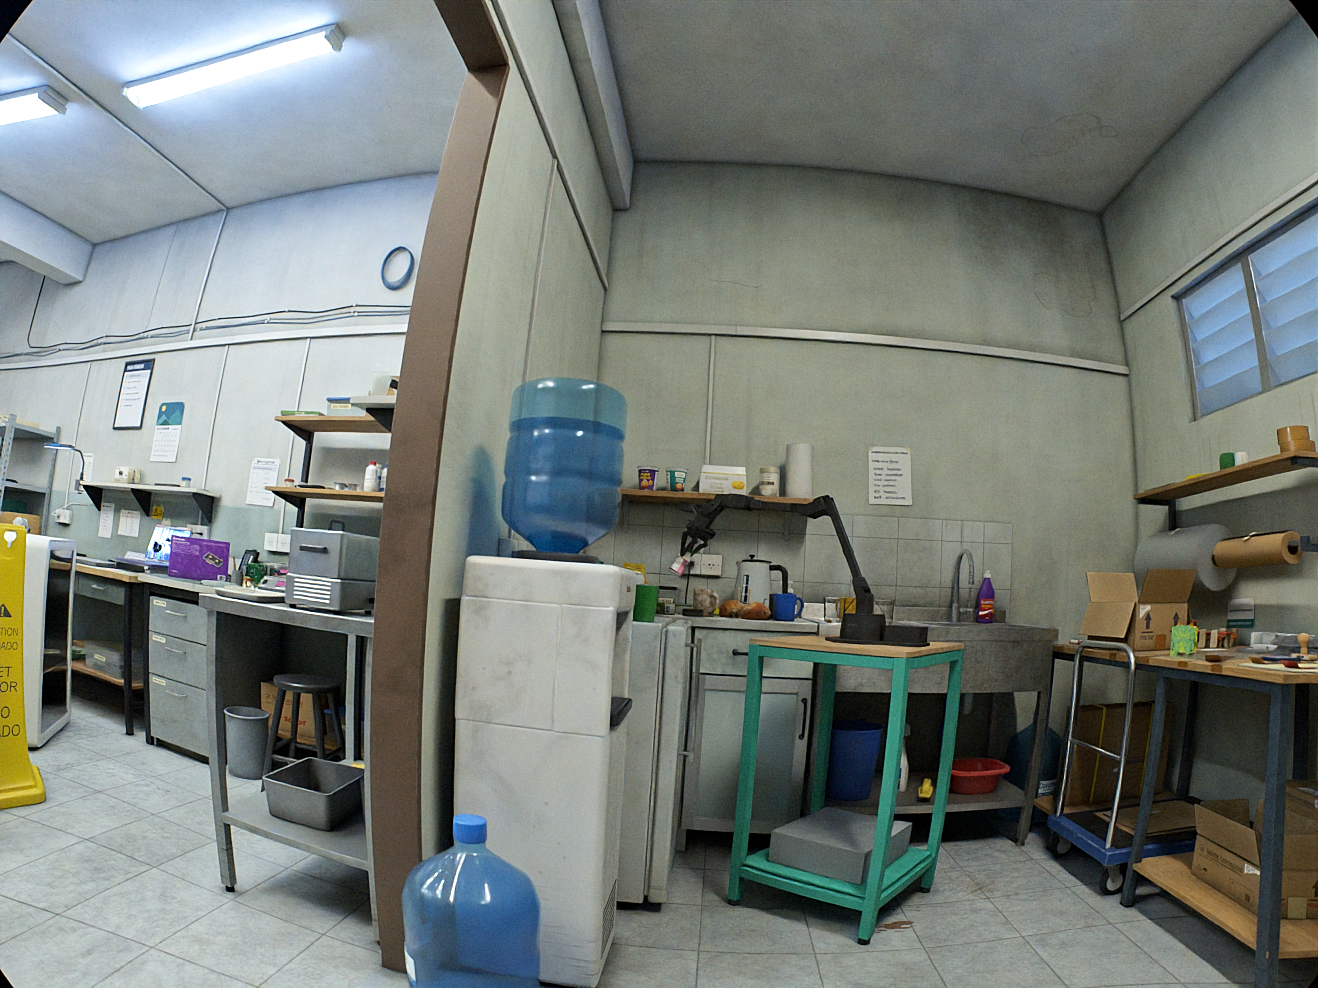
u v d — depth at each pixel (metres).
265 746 2.425
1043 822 2.396
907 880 1.696
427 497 1.362
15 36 1.874
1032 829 2.330
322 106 2.624
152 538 2.980
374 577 1.611
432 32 2.211
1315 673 1.068
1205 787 1.946
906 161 2.961
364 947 1.312
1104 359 2.893
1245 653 1.566
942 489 2.896
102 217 3.285
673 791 1.792
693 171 3.193
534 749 1.355
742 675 2.354
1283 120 1.633
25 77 2.090
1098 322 2.917
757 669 1.910
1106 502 2.810
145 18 1.865
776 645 1.875
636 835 1.779
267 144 2.865
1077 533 2.809
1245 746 1.776
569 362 2.528
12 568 1.584
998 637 2.256
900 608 2.819
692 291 3.109
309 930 1.320
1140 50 1.811
